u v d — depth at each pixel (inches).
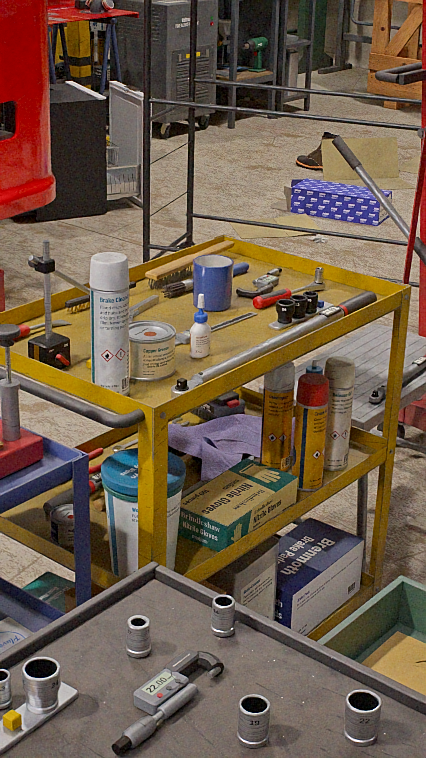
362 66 391.87
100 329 77.89
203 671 44.78
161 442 77.08
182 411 78.10
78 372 83.65
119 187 234.35
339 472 100.79
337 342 177.48
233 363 83.15
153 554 79.92
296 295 93.79
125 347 78.94
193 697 43.40
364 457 103.36
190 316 93.91
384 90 332.82
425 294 148.07
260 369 83.85
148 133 182.79
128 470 83.21
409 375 116.82
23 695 43.23
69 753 40.55
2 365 84.45
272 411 98.07
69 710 42.56
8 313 90.42
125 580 49.29
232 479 93.93
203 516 88.85
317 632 102.28
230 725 42.07
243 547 88.86
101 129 226.34
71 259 208.65
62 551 86.54
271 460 99.87
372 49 332.29
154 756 40.54
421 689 66.88
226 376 80.86
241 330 91.54
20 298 190.66
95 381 79.73
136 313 94.09
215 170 266.67
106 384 79.40
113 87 239.74
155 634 46.78
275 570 96.80
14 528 89.57
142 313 94.23
